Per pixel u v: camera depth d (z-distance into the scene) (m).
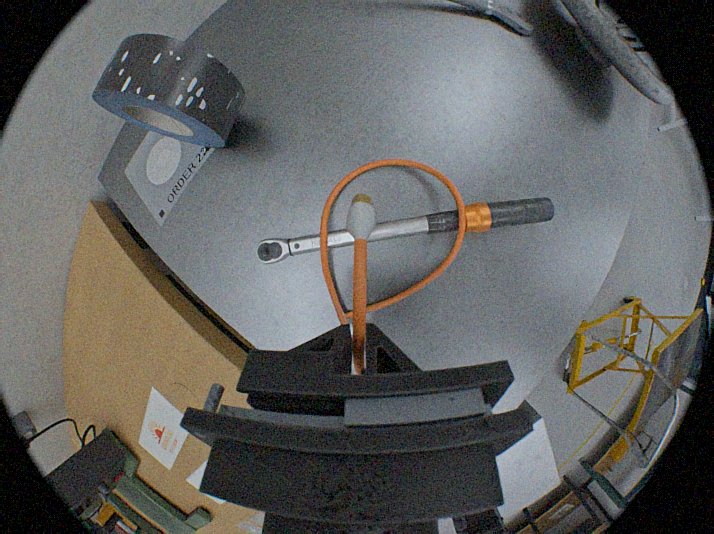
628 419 1.075
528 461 0.331
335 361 0.075
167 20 0.170
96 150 0.222
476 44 0.200
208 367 0.259
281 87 0.222
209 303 0.250
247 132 0.229
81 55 0.105
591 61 0.179
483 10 0.181
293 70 0.219
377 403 0.062
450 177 0.222
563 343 0.229
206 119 0.148
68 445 0.352
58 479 0.112
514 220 0.195
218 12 0.211
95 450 0.221
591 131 0.198
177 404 0.271
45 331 0.242
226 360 0.256
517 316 0.230
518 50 0.195
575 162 0.206
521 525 1.259
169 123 0.192
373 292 0.237
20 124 0.081
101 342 0.275
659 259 0.937
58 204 0.199
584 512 0.885
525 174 0.215
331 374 0.070
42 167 0.144
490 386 0.060
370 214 0.115
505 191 0.219
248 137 0.230
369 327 0.119
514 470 0.334
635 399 1.053
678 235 0.880
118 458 0.249
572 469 1.155
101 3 0.074
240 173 0.234
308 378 0.069
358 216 0.113
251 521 0.298
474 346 0.236
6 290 0.136
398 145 0.222
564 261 0.220
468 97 0.210
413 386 0.063
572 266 0.219
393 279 0.235
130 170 0.242
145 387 0.274
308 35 0.212
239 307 0.248
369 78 0.216
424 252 0.230
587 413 1.096
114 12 0.099
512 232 0.222
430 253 0.230
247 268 0.243
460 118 0.214
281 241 0.224
